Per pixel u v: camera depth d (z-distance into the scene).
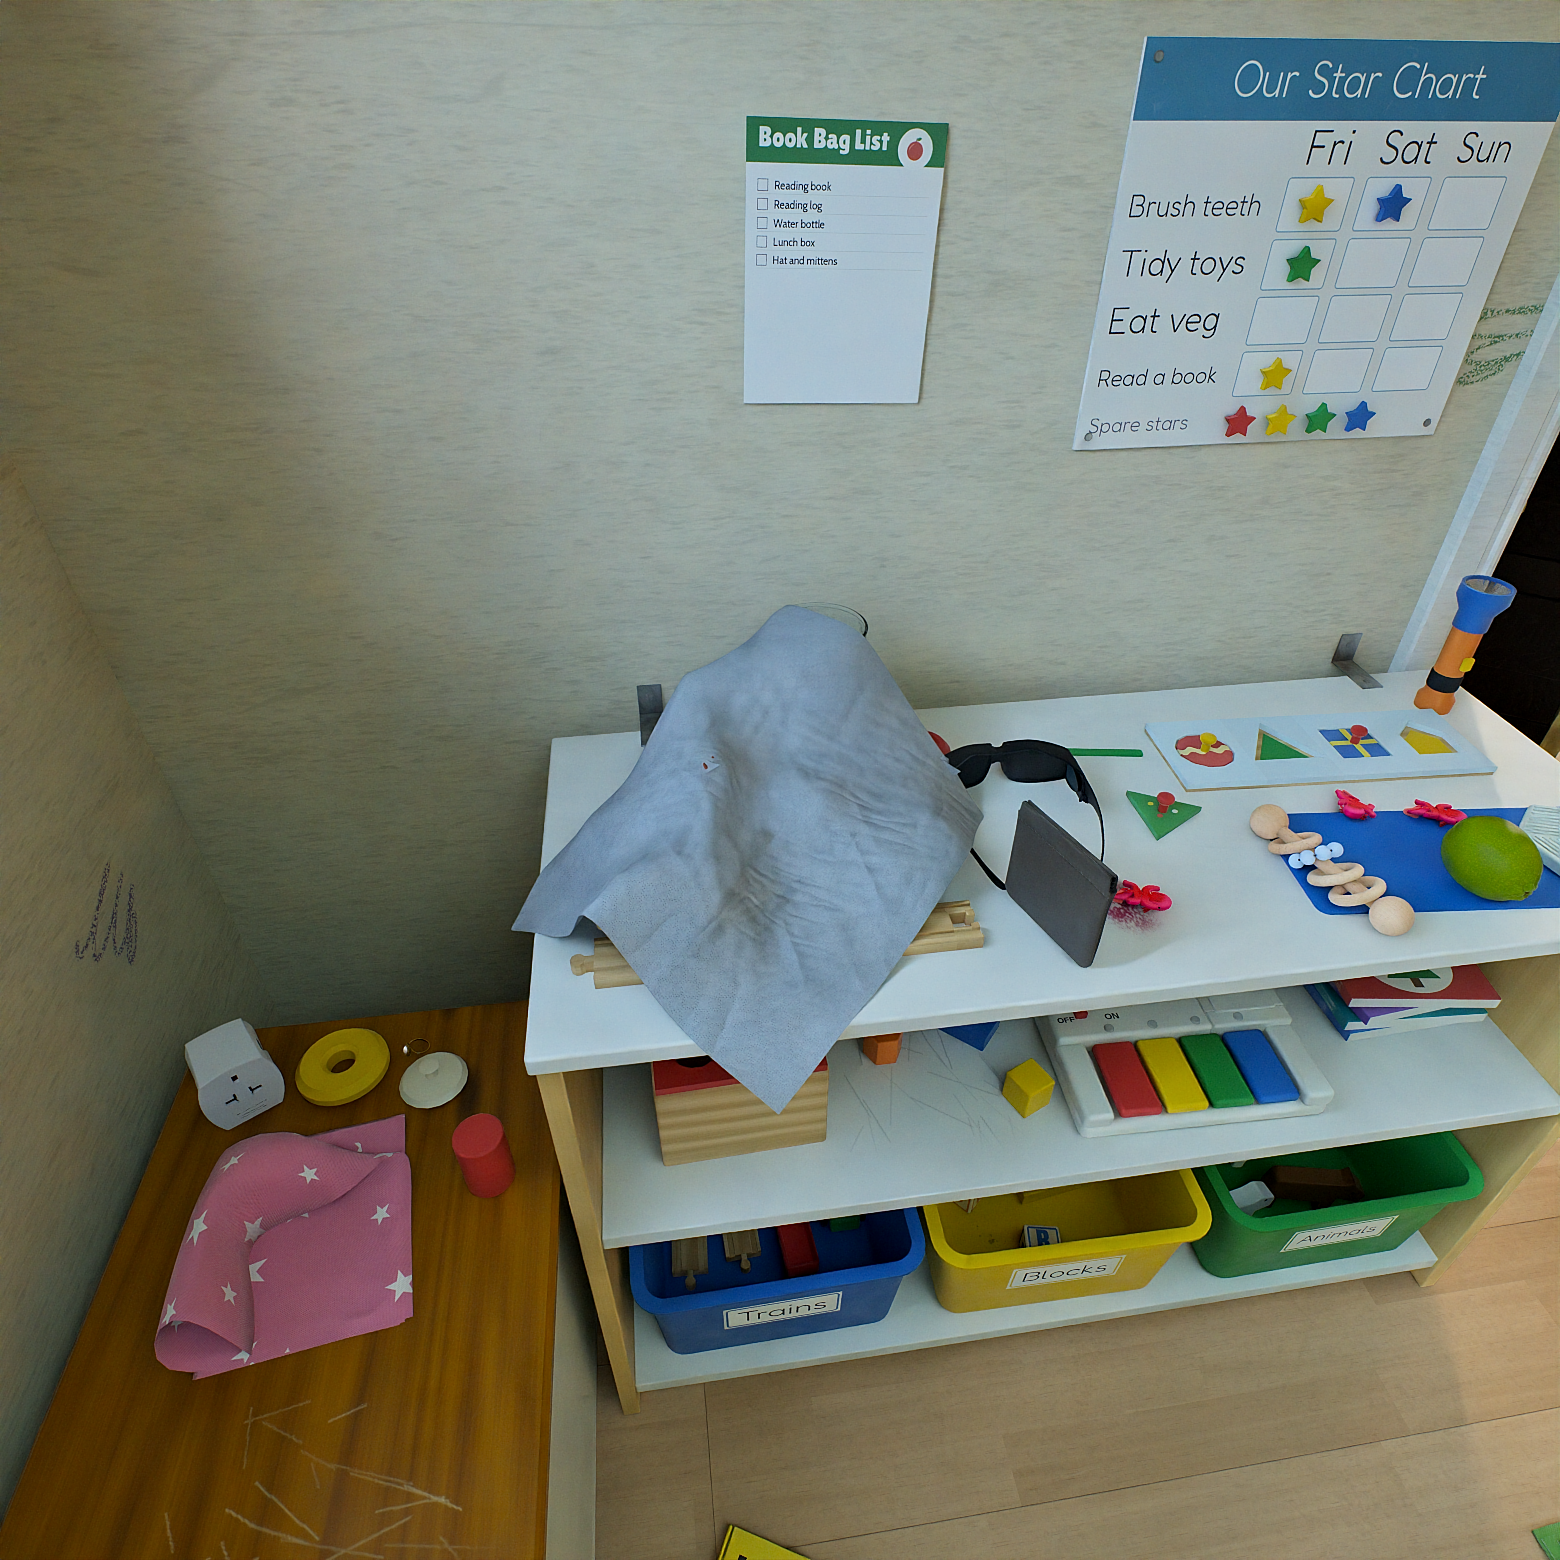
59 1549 0.594
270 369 0.746
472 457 0.807
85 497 0.782
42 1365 0.703
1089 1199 1.155
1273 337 0.837
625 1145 0.884
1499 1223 1.195
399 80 0.651
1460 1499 0.965
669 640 0.936
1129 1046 0.928
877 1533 0.945
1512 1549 0.932
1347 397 0.880
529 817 1.040
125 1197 0.823
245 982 1.083
